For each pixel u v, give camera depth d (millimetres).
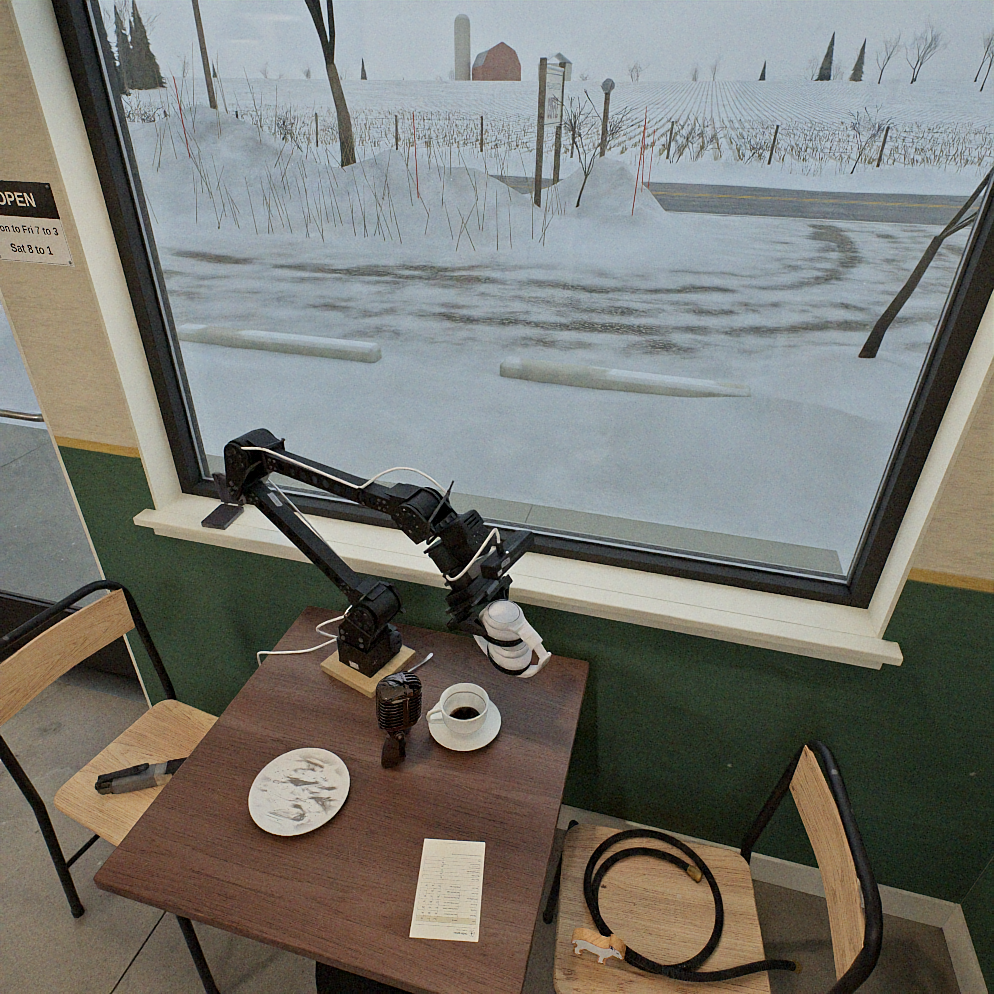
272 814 1120
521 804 1152
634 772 1718
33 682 1420
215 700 2059
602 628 1508
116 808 1444
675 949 1220
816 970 1600
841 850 1054
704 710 1549
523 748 1251
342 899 1012
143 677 2101
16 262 1434
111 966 1587
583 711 1656
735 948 1222
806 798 1195
